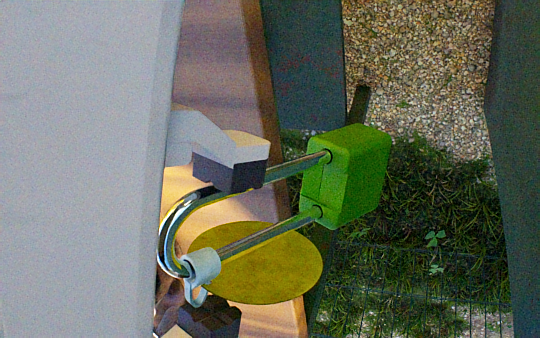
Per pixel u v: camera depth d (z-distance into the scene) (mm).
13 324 70
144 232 90
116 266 86
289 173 157
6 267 67
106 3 68
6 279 68
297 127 1152
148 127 83
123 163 81
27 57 61
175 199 405
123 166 81
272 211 373
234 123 326
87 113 72
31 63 62
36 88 64
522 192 672
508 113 819
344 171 172
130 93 78
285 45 1013
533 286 547
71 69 67
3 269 67
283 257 166
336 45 974
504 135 850
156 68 81
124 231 86
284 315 476
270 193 361
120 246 86
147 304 97
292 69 1048
